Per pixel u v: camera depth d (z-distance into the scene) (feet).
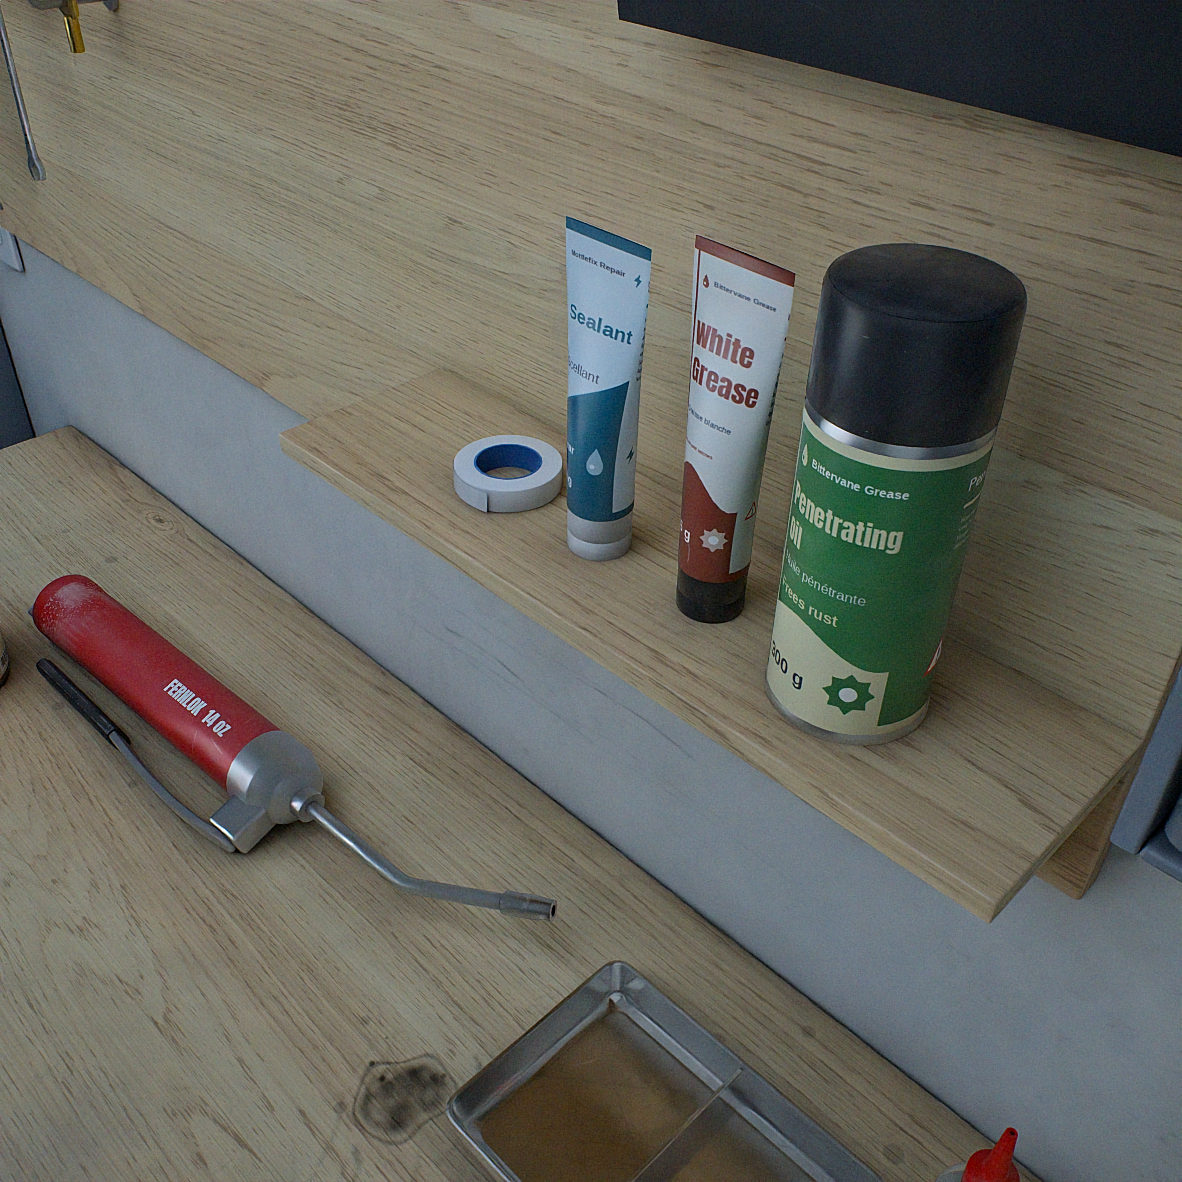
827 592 1.396
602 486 1.731
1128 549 1.433
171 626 3.318
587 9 1.677
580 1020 2.341
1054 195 1.317
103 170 3.014
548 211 1.908
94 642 3.005
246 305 2.772
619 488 1.741
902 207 1.456
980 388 1.224
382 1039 2.329
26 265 3.878
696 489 1.586
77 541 3.630
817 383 1.294
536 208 1.925
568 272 1.641
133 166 2.885
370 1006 2.386
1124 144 1.242
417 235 2.185
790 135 1.526
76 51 2.600
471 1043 2.326
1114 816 1.622
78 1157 2.133
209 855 2.681
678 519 1.909
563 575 1.784
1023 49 1.184
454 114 1.971
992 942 1.985
